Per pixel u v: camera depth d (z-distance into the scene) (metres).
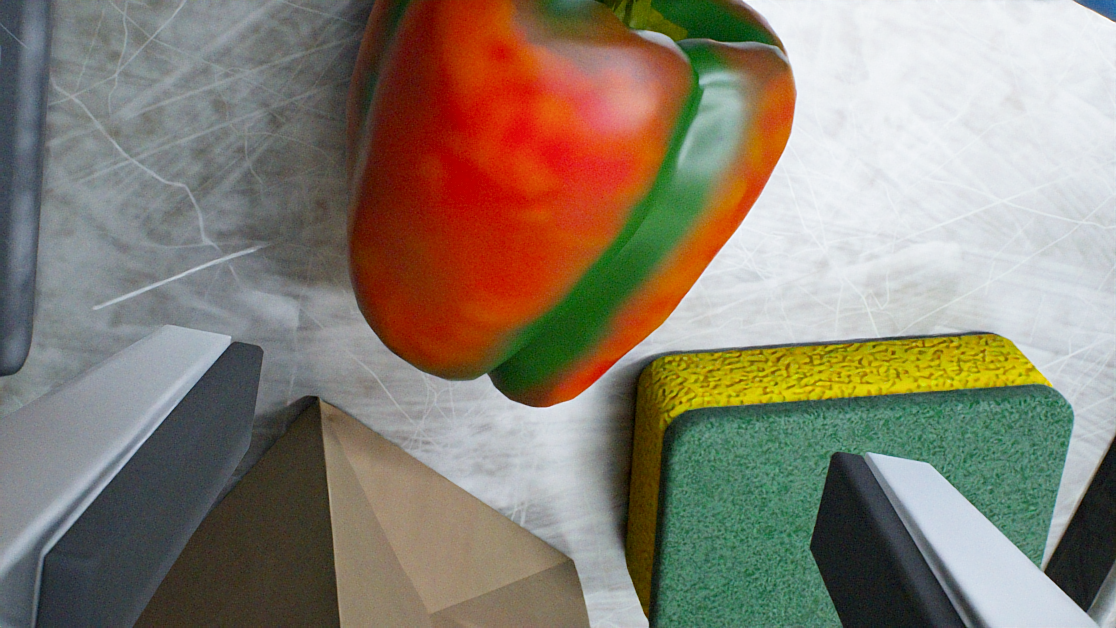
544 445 0.355
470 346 0.265
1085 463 0.388
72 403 0.069
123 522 0.059
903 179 0.339
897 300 0.354
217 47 0.296
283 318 0.326
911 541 0.074
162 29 0.293
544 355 0.277
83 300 0.316
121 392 0.072
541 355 0.277
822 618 0.353
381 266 0.262
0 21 0.271
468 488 0.356
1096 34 0.331
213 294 0.321
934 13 0.321
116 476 0.063
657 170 0.248
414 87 0.248
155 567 0.066
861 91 0.327
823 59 0.321
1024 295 0.360
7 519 0.054
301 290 0.324
